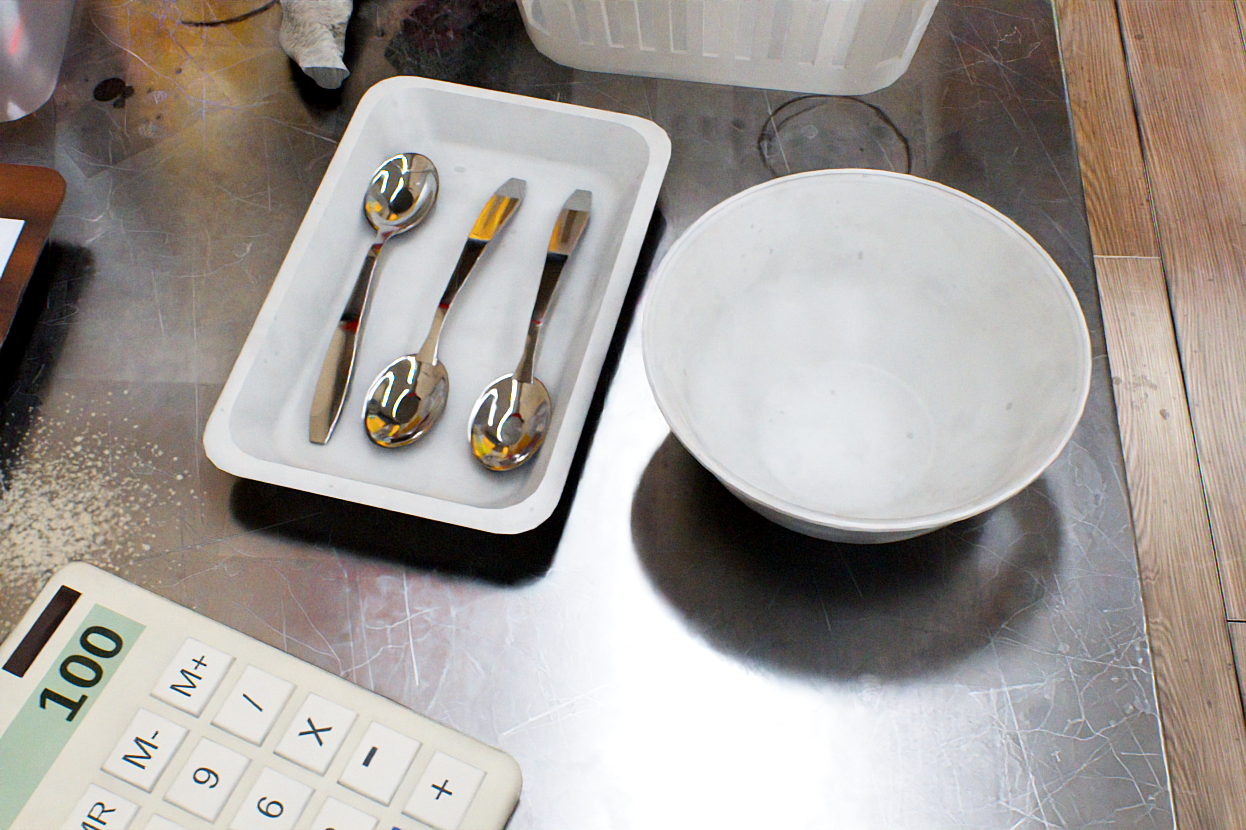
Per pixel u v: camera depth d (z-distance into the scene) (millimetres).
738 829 526
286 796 516
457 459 601
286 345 617
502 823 522
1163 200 1724
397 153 683
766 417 611
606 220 663
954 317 610
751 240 601
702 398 595
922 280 613
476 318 637
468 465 599
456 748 529
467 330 634
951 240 599
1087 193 1731
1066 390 550
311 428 605
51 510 595
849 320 623
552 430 594
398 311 639
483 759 527
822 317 623
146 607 553
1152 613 1457
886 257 613
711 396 599
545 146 678
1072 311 563
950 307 610
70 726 529
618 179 671
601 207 667
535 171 679
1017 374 587
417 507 566
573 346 625
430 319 637
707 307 599
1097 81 1821
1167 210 1717
